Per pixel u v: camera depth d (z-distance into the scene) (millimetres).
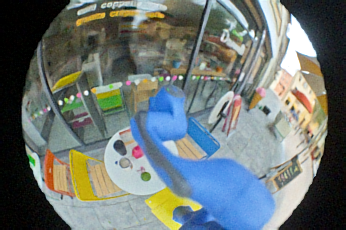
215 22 3120
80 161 438
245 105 3419
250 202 58
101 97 902
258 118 2950
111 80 2694
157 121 239
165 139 259
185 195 105
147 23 5700
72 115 885
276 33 1185
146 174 491
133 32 6040
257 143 1929
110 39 5165
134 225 509
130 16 3269
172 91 271
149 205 793
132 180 490
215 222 160
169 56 3101
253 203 54
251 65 1544
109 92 917
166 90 267
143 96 1492
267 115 3399
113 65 3814
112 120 1625
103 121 1201
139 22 5404
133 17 3634
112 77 2859
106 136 1357
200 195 102
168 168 129
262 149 1790
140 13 3017
